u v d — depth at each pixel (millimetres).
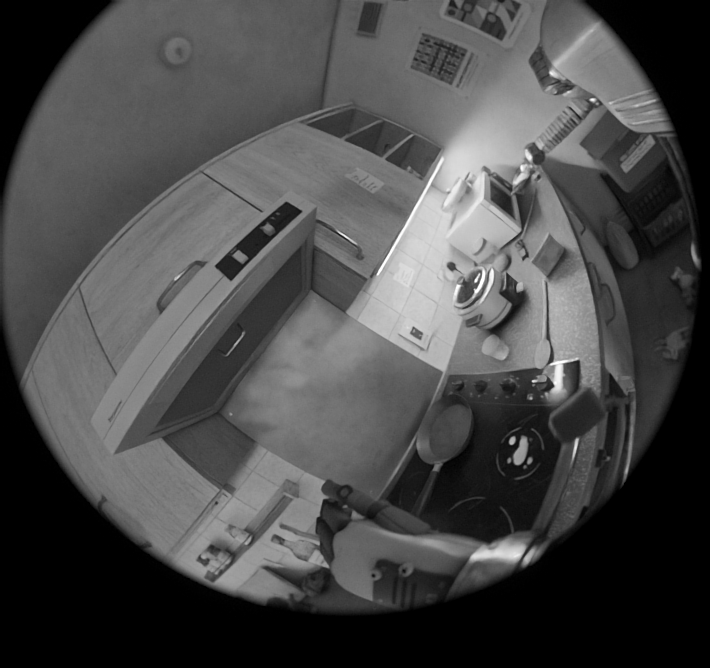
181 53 307
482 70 608
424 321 810
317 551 199
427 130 1055
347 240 487
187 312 234
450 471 320
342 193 624
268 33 523
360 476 461
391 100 1015
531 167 499
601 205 603
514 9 259
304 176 634
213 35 361
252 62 599
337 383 629
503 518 114
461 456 335
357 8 591
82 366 190
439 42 602
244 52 526
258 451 451
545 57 137
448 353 755
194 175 552
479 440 331
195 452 245
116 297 309
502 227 736
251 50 542
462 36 518
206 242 447
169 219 453
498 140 843
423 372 698
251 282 307
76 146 203
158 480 148
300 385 601
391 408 611
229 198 531
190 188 523
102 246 456
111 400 127
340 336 716
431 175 883
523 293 531
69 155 192
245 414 507
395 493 384
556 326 335
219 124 714
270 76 742
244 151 658
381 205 633
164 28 203
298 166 657
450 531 160
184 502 142
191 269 404
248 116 827
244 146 676
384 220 601
